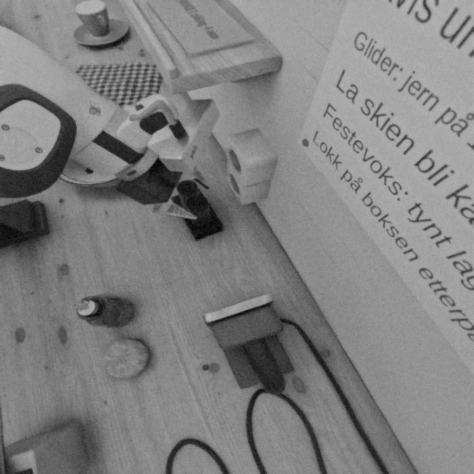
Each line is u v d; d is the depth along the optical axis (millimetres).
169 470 347
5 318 446
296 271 464
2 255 495
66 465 316
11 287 469
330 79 198
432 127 143
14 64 227
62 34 803
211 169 561
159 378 401
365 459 350
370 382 370
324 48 194
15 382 404
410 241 193
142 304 449
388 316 264
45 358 417
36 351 422
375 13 144
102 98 293
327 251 331
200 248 488
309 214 335
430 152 150
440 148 144
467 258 156
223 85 419
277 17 227
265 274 464
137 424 376
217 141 594
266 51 244
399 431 346
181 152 252
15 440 371
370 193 211
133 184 342
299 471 347
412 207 178
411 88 144
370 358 340
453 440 244
